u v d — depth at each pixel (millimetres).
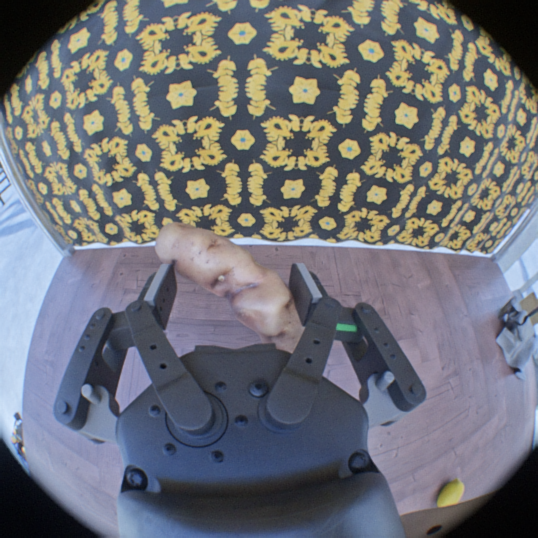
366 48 135
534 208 239
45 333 261
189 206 354
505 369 239
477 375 252
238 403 52
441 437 193
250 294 119
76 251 408
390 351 71
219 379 59
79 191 278
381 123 228
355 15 94
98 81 132
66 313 302
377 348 74
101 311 70
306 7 92
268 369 64
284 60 161
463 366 272
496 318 332
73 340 272
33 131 132
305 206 374
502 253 424
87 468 123
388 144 260
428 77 142
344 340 99
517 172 201
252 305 115
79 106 145
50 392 189
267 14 106
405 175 294
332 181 330
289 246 439
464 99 147
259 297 117
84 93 133
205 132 249
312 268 407
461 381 254
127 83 153
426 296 376
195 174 302
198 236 118
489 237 420
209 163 294
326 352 65
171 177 299
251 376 61
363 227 420
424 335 323
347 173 309
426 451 184
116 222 374
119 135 221
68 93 117
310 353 65
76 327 290
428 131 216
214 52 151
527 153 144
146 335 62
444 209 345
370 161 285
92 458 143
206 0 78
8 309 824
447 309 356
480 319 335
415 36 93
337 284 388
